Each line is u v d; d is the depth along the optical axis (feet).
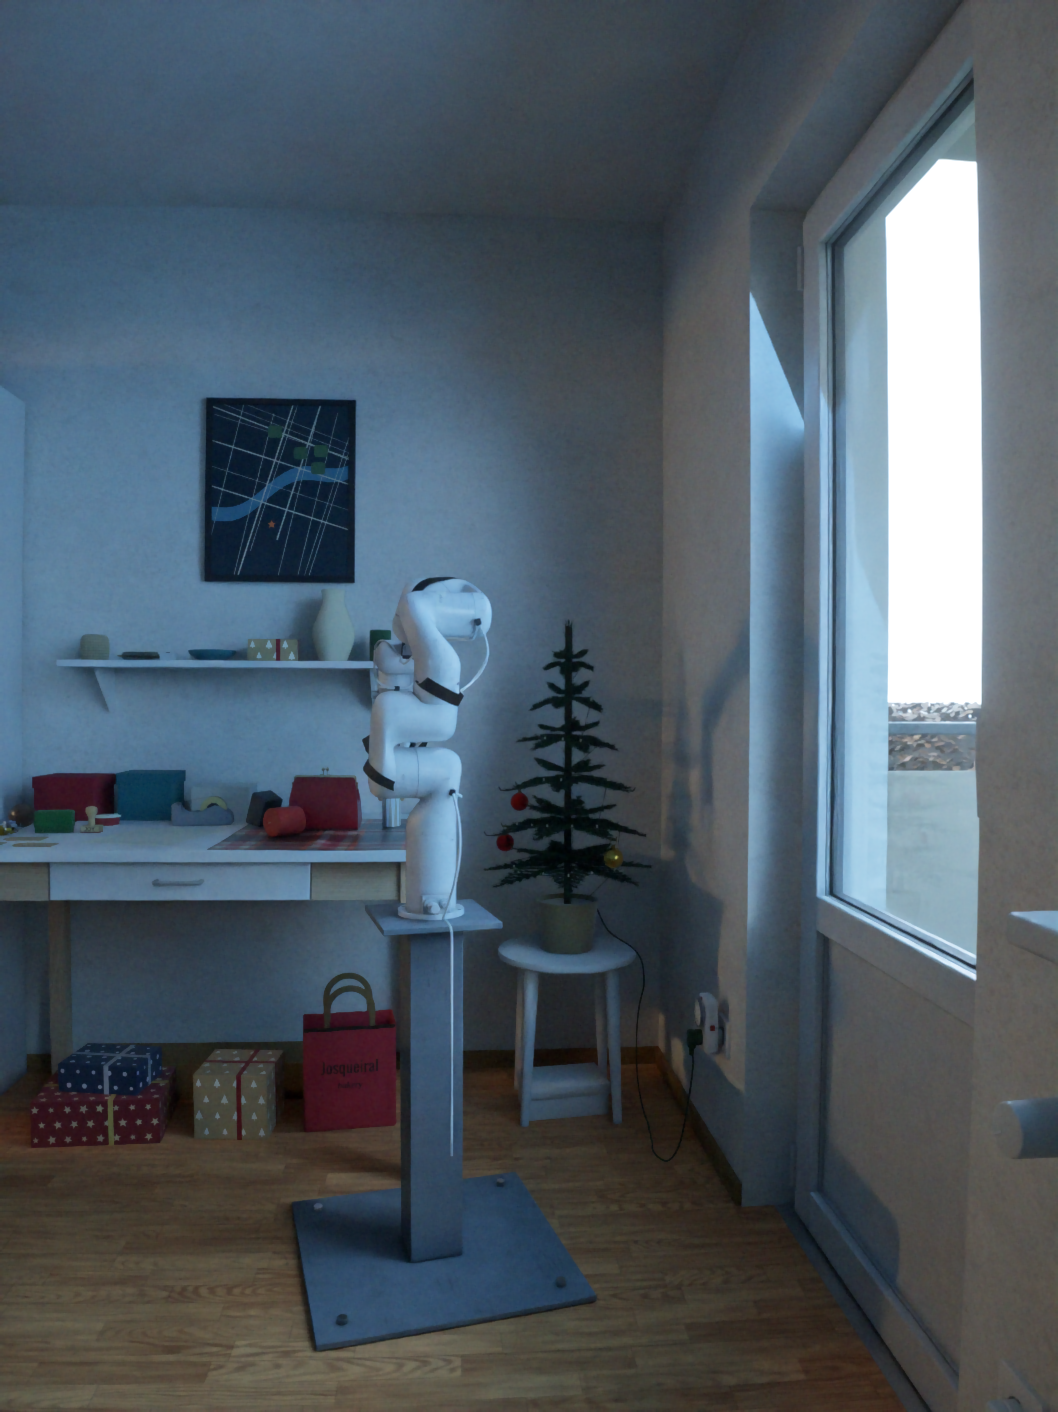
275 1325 5.362
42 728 9.021
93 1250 6.062
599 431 9.385
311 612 9.198
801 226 6.671
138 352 9.046
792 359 6.677
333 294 9.178
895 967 5.148
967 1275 3.738
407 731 5.842
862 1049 5.756
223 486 9.071
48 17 6.368
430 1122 5.966
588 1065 8.673
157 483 9.075
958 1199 4.604
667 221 9.205
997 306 3.591
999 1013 3.575
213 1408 4.680
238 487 9.082
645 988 9.482
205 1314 5.443
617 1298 5.656
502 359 9.306
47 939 9.046
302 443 9.122
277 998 9.215
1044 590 3.321
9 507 8.639
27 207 8.948
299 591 9.188
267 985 9.207
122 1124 7.566
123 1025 9.108
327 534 9.150
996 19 3.528
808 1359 5.083
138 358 9.047
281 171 8.458
